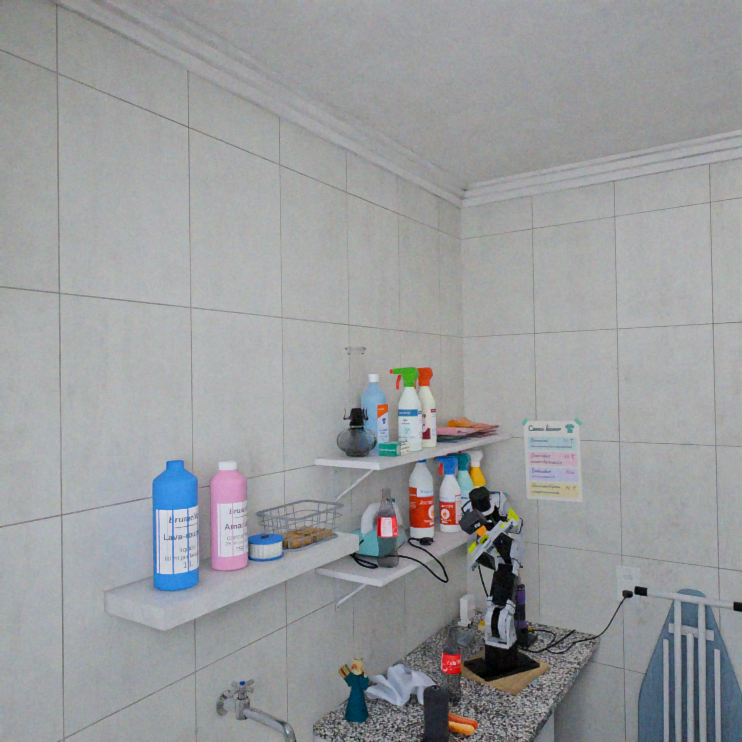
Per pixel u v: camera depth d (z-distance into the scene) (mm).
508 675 1924
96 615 1178
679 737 2002
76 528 1148
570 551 2308
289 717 1624
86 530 1165
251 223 1544
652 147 2098
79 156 1168
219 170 1459
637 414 2182
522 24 1357
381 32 1379
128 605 1148
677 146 2056
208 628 1404
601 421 2248
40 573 1091
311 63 1509
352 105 1744
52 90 1127
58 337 1127
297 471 1670
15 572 1056
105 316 1206
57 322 1126
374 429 1841
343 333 1858
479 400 2508
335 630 1796
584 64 1535
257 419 1548
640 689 2125
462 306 2549
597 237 2257
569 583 2310
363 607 1916
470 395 2529
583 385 2283
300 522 1676
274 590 1587
